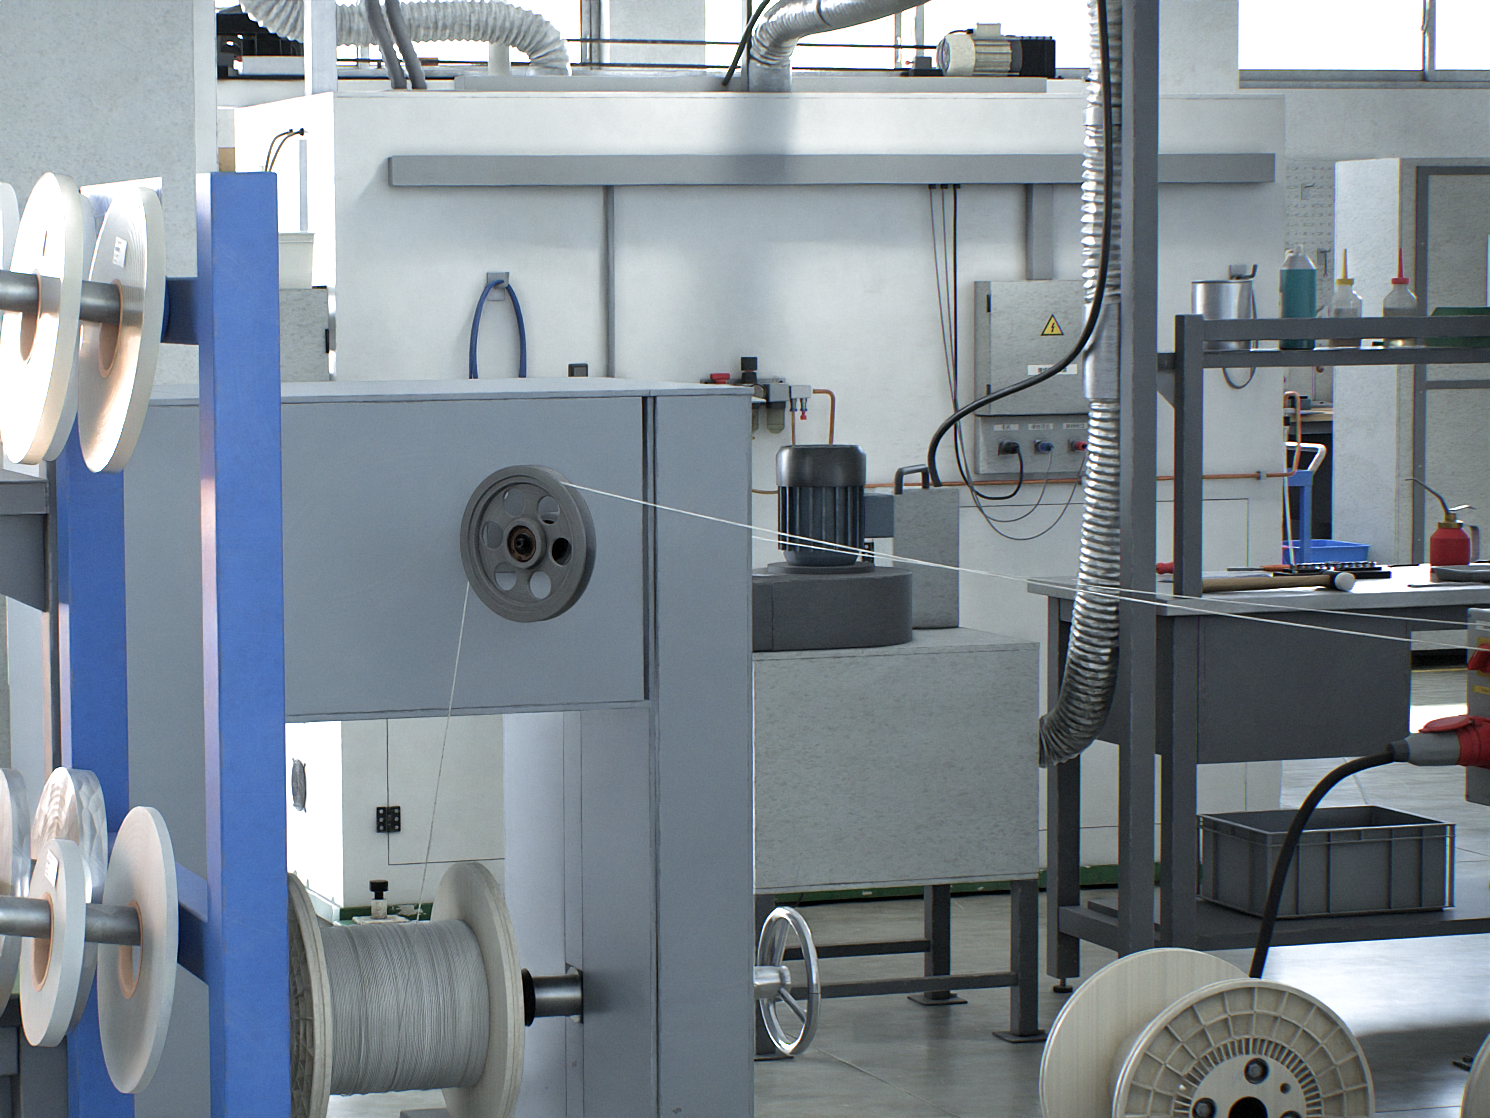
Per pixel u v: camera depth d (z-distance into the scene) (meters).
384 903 8.621
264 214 2.863
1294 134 16.332
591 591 5.346
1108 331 7.246
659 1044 5.431
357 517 5.247
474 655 5.308
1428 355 7.446
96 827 3.220
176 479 5.174
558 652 5.340
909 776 7.293
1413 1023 7.520
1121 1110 5.721
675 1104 5.442
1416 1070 7.081
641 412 5.345
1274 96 9.151
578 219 8.709
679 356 8.800
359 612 5.258
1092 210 7.267
